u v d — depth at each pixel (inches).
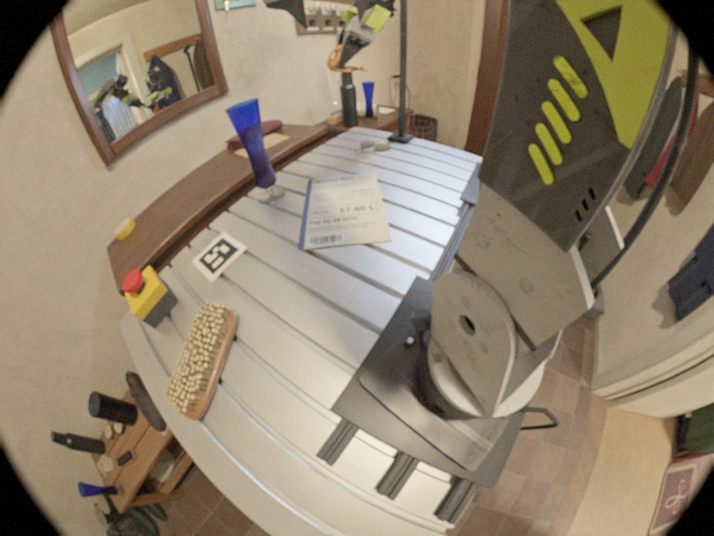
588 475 21.19
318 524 5.68
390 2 7.34
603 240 2.63
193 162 24.17
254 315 11.48
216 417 8.22
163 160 20.18
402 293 11.94
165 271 13.72
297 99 33.46
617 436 23.88
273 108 30.63
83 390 14.94
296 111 34.87
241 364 9.87
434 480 6.60
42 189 7.03
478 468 5.97
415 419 6.97
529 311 2.78
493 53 42.39
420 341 6.21
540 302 2.54
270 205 17.58
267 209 16.82
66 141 7.77
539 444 29.46
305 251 14.59
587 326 42.62
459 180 18.20
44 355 9.20
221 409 8.48
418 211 15.83
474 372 4.47
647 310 24.03
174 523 18.85
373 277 12.60
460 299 4.05
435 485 6.46
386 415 7.61
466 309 3.98
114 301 19.80
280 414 8.53
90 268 15.58
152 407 20.05
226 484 6.31
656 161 21.92
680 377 12.05
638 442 19.91
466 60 48.52
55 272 10.88
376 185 17.72
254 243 14.66
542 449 28.62
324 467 7.21
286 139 25.63
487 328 3.60
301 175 19.76
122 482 12.69
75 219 12.19
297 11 6.08
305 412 8.61
